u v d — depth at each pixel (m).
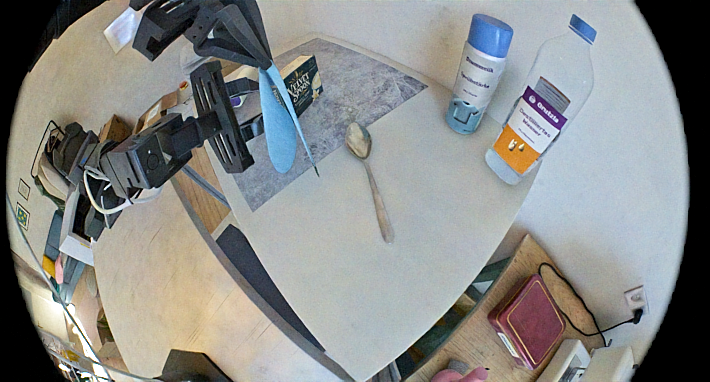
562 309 0.298
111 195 0.359
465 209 0.273
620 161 0.134
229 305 0.262
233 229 1.057
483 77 0.227
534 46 0.193
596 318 0.228
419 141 0.335
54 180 0.576
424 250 0.255
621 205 0.149
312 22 0.607
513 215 0.257
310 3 0.531
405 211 0.282
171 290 0.274
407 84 0.408
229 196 0.324
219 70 0.203
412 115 0.364
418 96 0.388
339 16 0.498
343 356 0.203
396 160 0.322
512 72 0.262
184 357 0.206
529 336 0.254
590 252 0.252
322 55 0.504
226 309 0.259
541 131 0.177
